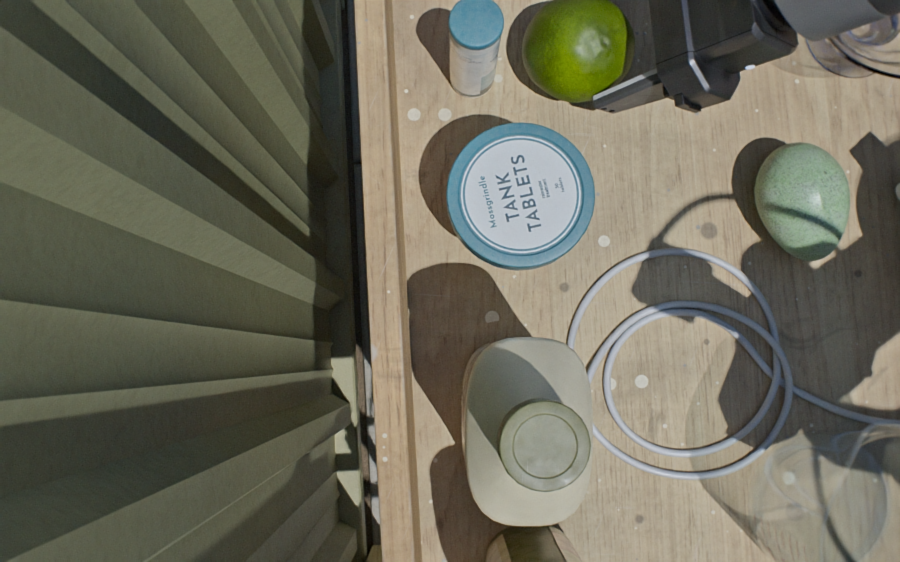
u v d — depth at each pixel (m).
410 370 0.581
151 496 0.450
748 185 0.615
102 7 0.485
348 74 1.516
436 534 0.590
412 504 0.506
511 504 0.414
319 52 1.347
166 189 0.506
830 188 0.556
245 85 0.853
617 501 0.593
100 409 0.453
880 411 0.600
